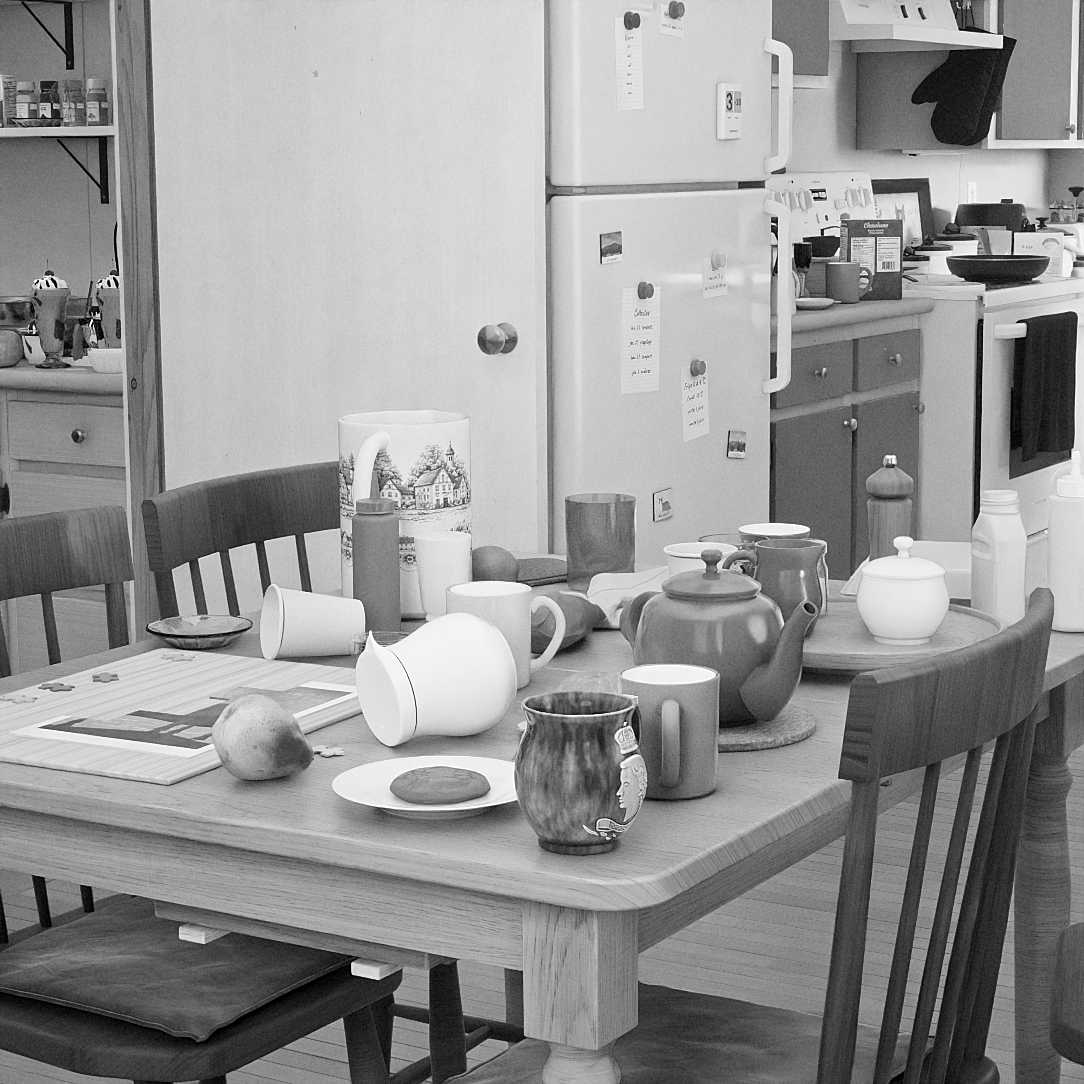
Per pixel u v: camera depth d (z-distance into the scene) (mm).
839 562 5743
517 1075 2128
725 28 4588
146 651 2568
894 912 4089
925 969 1997
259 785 2019
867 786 1826
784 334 4794
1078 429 6674
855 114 6996
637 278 4370
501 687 2140
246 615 2764
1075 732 2737
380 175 4157
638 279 4373
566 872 1768
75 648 4966
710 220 4593
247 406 4376
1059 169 8381
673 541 4562
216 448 4426
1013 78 6880
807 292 5985
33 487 4966
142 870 2075
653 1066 2124
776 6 5802
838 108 6895
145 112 4448
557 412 4252
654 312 4432
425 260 4132
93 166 5494
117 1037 2281
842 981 1865
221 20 4288
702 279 4583
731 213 4665
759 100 4732
